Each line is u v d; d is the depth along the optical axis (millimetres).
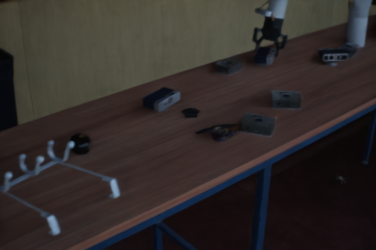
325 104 1739
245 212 2915
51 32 3558
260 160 1451
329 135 3702
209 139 1523
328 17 5725
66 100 3875
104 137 1529
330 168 3317
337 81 1916
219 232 2761
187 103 1733
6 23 3296
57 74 3731
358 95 1808
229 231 2768
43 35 3525
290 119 1639
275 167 3328
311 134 1584
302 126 1598
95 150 1463
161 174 1360
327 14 5689
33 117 3734
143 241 2689
